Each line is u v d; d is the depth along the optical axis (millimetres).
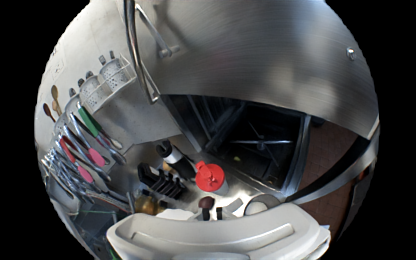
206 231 62
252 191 365
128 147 515
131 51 151
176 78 209
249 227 58
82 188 140
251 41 69
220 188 300
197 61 134
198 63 136
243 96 128
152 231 54
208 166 323
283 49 54
